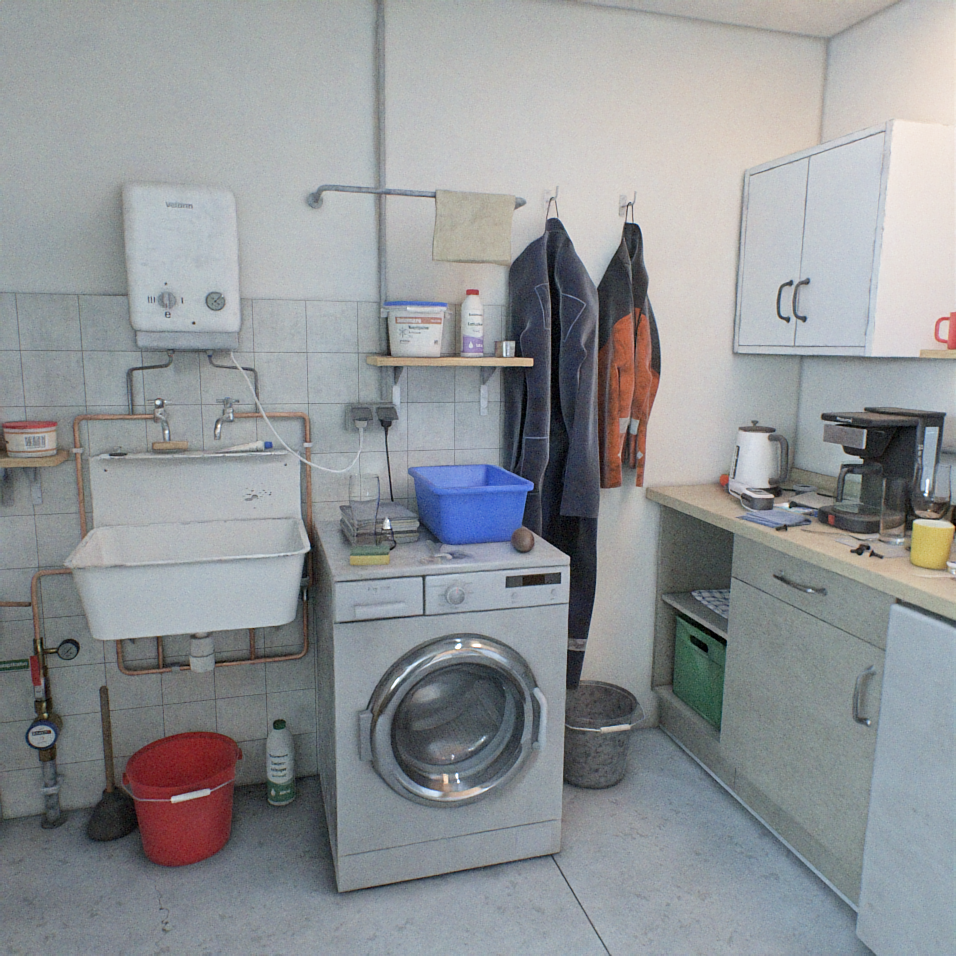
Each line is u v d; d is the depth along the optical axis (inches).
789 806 80.68
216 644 91.76
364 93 86.64
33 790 88.64
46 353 81.75
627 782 97.22
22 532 83.92
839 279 85.08
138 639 89.16
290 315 88.01
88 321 82.36
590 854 83.41
